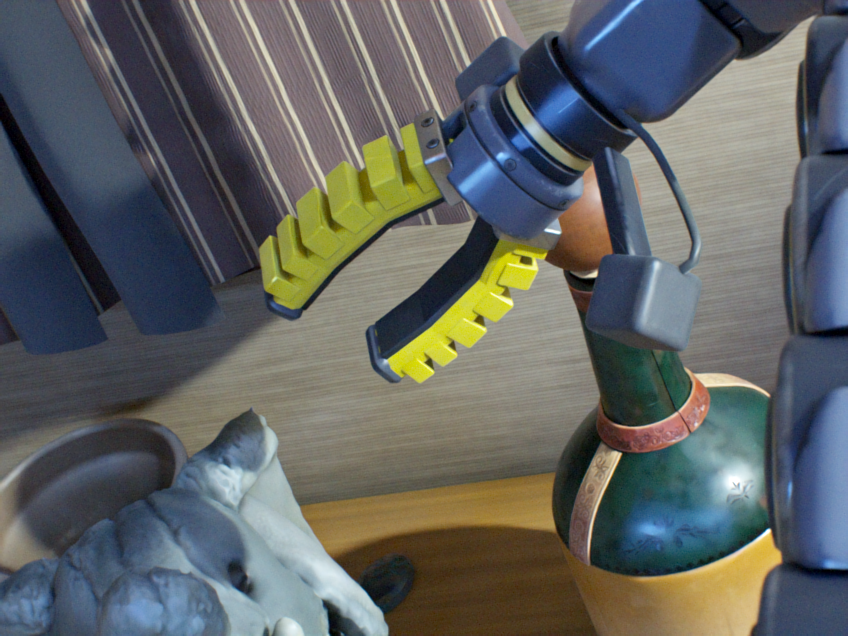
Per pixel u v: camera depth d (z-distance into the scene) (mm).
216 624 642
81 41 820
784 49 866
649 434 803
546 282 969
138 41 819
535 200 669
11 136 864
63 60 820
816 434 362
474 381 1017
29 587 779
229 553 745
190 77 814
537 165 667
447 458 1053
